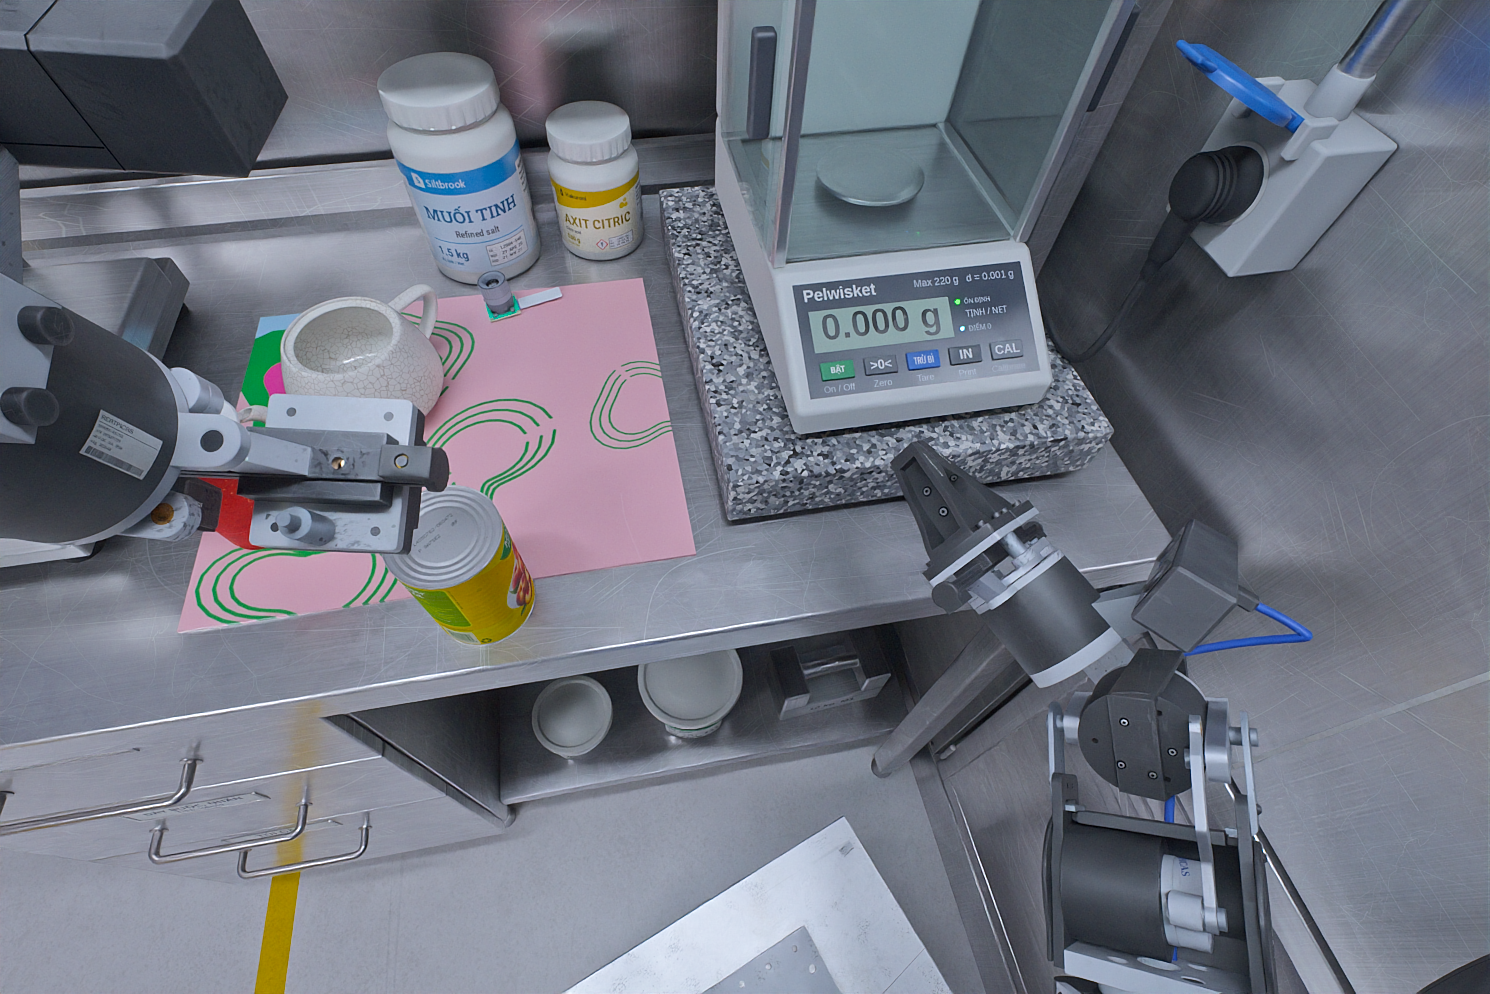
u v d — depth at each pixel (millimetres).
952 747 1104
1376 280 407
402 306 578
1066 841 340
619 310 689
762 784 1310
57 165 141
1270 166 411
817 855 811
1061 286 688
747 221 555
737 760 1155
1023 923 970
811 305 496
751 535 548
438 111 570
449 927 1174
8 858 1222
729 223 630
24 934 1160
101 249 733
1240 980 307
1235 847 318
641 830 1262
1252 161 413
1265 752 529
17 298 121
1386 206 396
